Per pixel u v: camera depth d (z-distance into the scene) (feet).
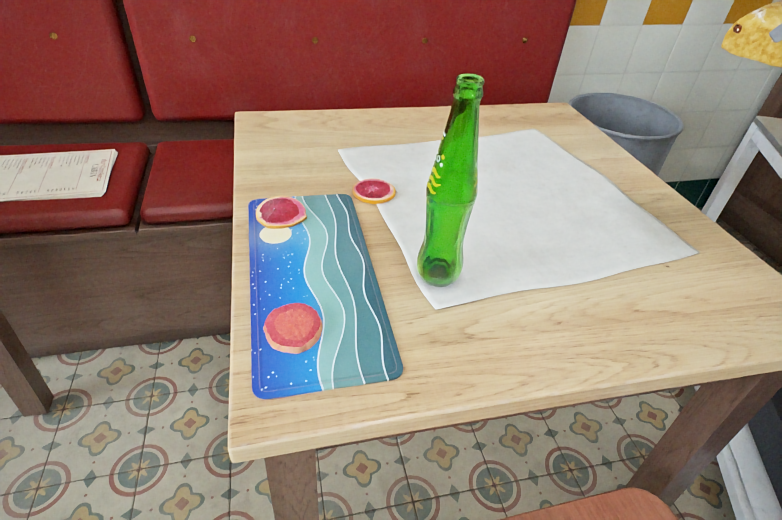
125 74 4.147
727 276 2.149
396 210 2.358
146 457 3.867
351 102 4.714
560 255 2.176
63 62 3.990
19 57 3.908
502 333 1.802
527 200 2.511
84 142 4.584
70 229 3.632
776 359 1.806
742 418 2.284
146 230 3.717
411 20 4.370
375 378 1.600
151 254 3.943
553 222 2.373
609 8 5.073
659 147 4.804
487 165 2.768
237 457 1.429
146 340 4.679
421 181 2.586
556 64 4.959
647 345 1.807
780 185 6.044
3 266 3.729
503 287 1.987
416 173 2.646
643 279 2.095
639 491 2.351
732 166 4.397
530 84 5.023
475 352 1.724
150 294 4.189
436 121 3.185
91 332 4.304
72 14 3.806
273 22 4.134
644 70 5.619
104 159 4.118
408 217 2.318
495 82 4.921
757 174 6.306
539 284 2.017
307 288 1.900
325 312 1.809
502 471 3.967
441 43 4.556
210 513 3.583
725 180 4.468
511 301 1.936
